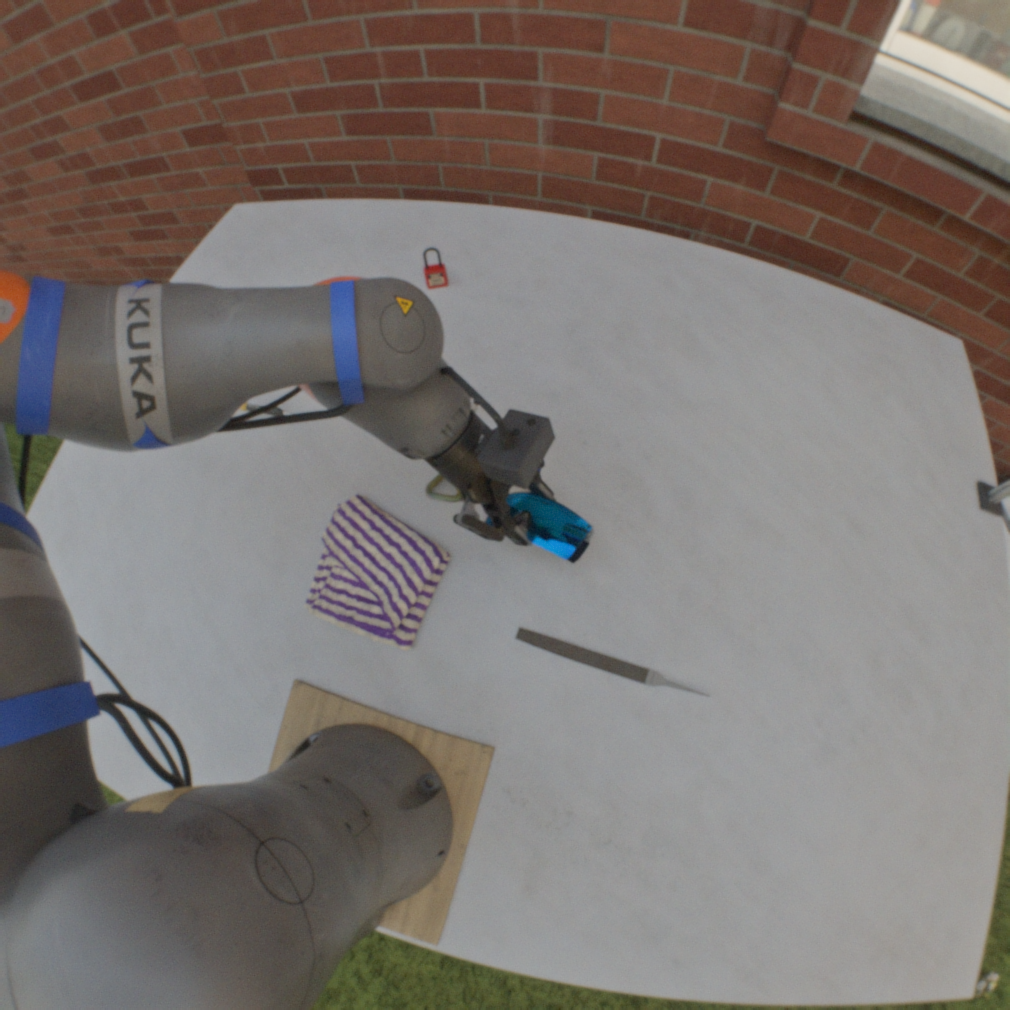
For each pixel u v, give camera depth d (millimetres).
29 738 163
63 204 1216
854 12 393
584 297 784
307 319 303
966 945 389
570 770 529
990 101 480
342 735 500
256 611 604
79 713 192
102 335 231
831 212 771
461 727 551
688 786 516
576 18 580
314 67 742
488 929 459
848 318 778
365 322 325
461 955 446
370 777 424
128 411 260
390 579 587
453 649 584
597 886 476
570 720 551
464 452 470
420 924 454
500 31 631
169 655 581
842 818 483
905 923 417
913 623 569
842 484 650
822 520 630
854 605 584
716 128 707
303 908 176
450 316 774
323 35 668
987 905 406
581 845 496
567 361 732
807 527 627
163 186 1122
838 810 488
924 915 417
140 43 662
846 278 900
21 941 102
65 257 1548
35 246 1486
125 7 573
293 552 633
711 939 441
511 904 471
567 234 852
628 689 561
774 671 560
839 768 508
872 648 561
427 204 907
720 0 484
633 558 619
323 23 642
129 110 844
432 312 373
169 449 704
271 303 293
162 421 284
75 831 152
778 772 513
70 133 907
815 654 564
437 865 464
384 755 479
